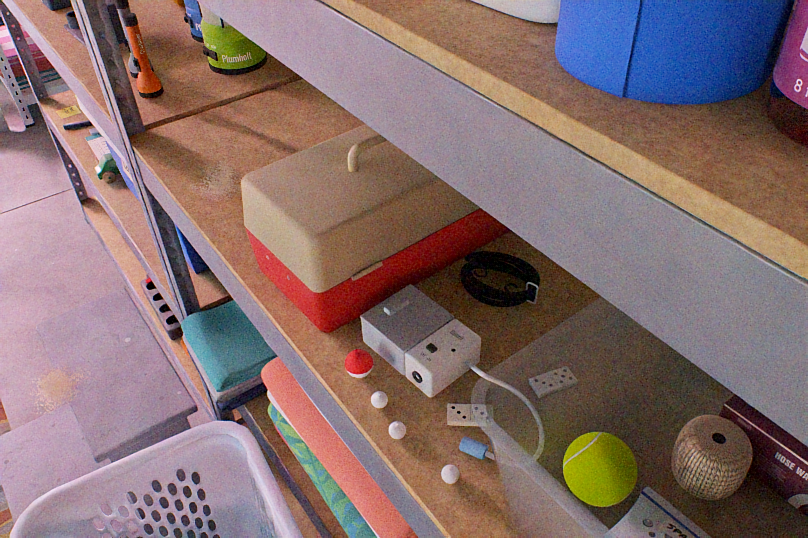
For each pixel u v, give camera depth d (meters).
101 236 2.360
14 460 1.503
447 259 0.901
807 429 0.254
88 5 1.047
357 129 0.897
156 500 1.199
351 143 0.872
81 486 1.104
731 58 0.286
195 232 1.023
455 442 0.714
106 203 1.829
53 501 1.089
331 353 0.809
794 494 0.639
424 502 0.665
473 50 0.343
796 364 0.247
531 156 0.320
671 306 0.286
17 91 2.975
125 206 1.796
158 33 1.511
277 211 0.774
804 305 0.234
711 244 0.256
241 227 0.992
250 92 1.304
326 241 0.743
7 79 2.928
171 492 1.418
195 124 1.213
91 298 2.243
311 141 1.160
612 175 0.283
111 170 1.870
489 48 0.344
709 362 0.281
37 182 2.751
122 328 1.441
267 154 1.134
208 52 1.339
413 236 0.826
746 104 0.296
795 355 0.245
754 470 0.667
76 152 2.000
